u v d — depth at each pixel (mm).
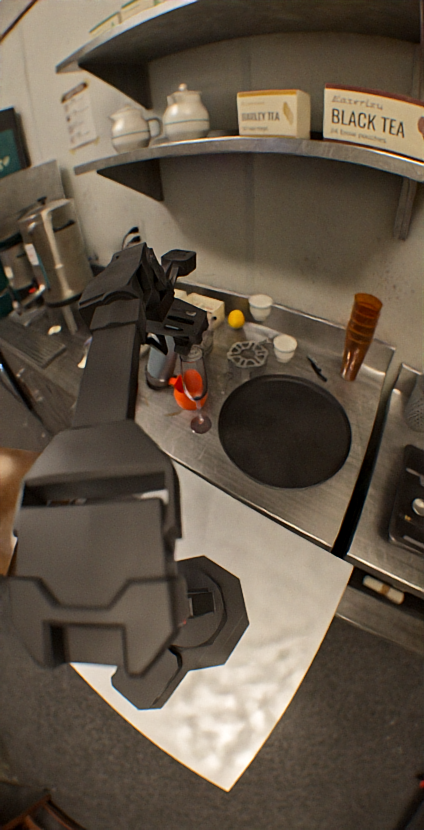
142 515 139
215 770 301
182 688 400
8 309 1353
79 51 333
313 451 691
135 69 513
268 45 376
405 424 775
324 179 598
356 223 634
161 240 1043
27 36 431
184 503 629
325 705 920
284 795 659
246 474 647
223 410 779
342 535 1176
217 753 322
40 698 933
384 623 917
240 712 369
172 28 307
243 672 415
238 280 988
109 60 423
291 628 457
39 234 805
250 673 413
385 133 320
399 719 795
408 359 794
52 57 534
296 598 490
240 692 392
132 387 206
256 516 601
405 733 739
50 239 835
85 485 161
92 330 232
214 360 927
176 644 387
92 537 134
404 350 785
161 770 766
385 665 983
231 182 741
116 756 795
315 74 395
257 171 677
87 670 413
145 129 590
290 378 841
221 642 444
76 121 773
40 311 1237
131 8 263
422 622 882
